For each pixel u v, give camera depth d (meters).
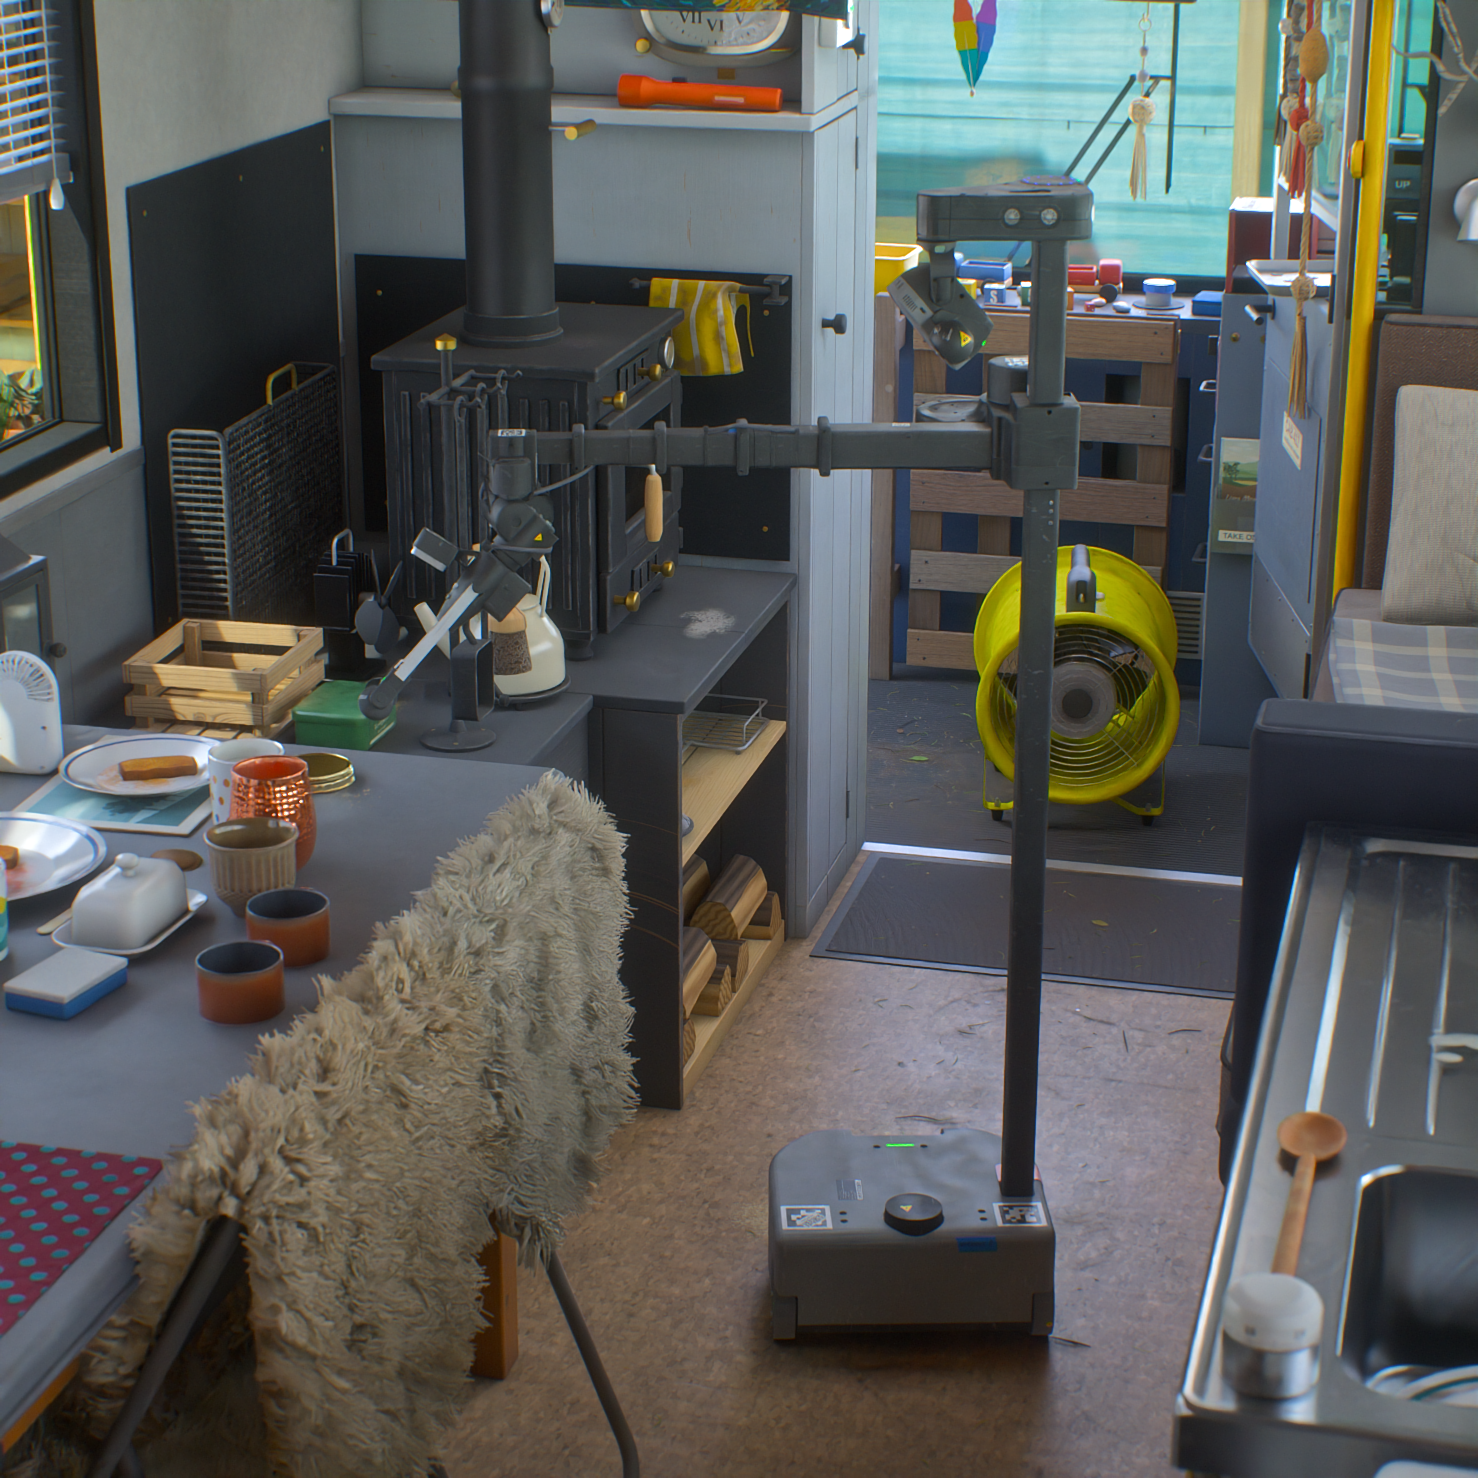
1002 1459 3.459
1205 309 5.960
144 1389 2.460
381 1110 2.558
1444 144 4.685
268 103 4.423
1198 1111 4.313
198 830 3.270
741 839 4.858
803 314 4.581
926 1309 3.663
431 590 4.277
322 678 4.099
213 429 4.312
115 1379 2.483
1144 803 5.514
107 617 4.046
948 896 5.069
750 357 4.610
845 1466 3.445
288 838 3.050
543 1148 2.913
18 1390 2.219
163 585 4.192
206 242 4.237
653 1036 4.283
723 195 4.554
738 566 4.735
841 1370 3.642
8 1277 2.343
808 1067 4.448
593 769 4.175
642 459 3.449
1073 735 5.338
